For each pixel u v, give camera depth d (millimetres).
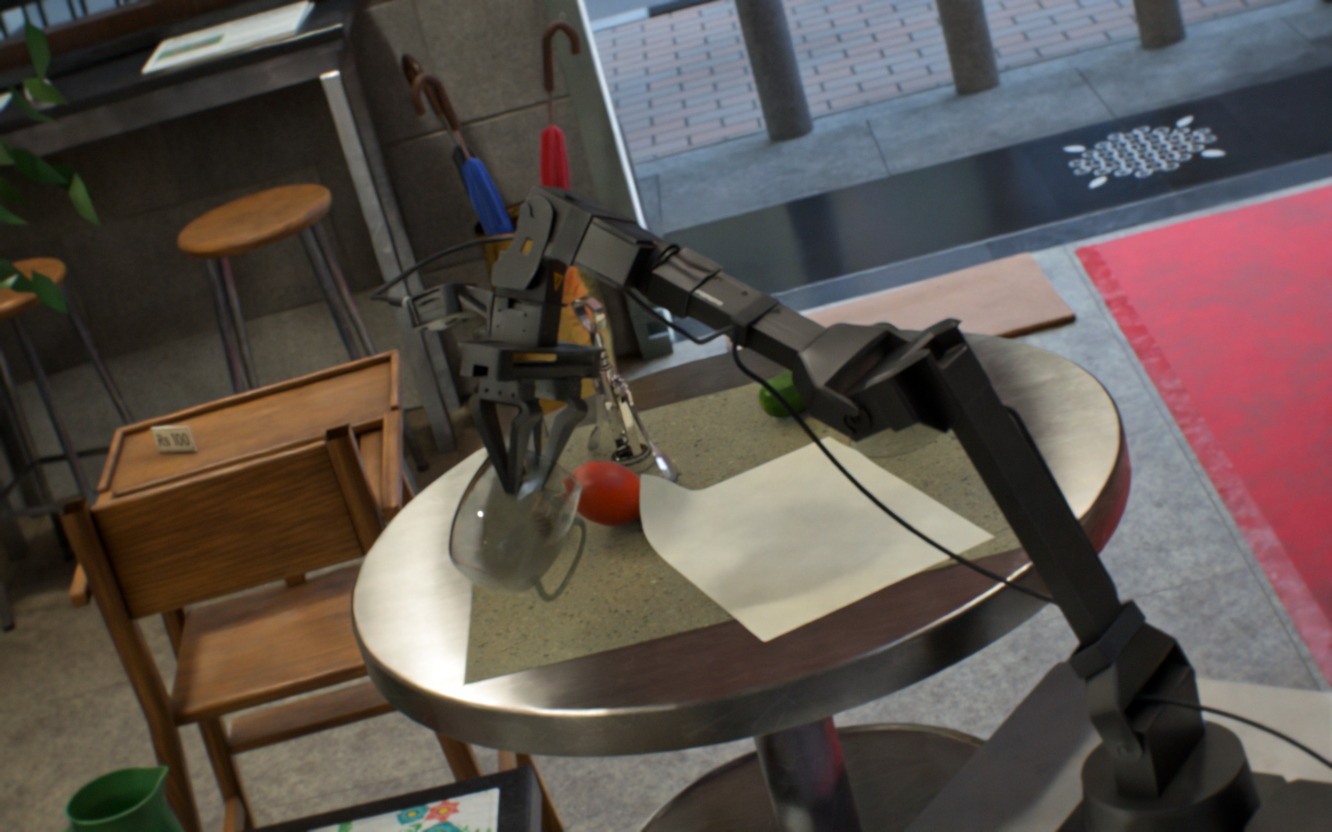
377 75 5103
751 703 1778
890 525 1961
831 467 2095
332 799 3843
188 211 5199
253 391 3393
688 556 2005
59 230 5204
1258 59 6195
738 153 6586
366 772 3899
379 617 2052
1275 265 4871
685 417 2287
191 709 3010
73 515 2850
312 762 3977
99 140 5132
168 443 3279
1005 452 1674
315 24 4794
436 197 5209
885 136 6386
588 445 2257
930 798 2261
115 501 2878
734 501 2082
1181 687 1712
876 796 2289
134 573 2909
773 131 6593
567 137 5170
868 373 1718
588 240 1762
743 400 2289
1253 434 4189
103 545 2895
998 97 6456
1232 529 3900
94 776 4125
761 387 2207
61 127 4793
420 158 5175
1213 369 4484
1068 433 2037
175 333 5304
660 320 1788
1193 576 3792
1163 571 3833
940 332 1692
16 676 4601
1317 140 5501
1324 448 4067
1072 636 3721
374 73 5101
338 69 4791
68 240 5213
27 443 4951
